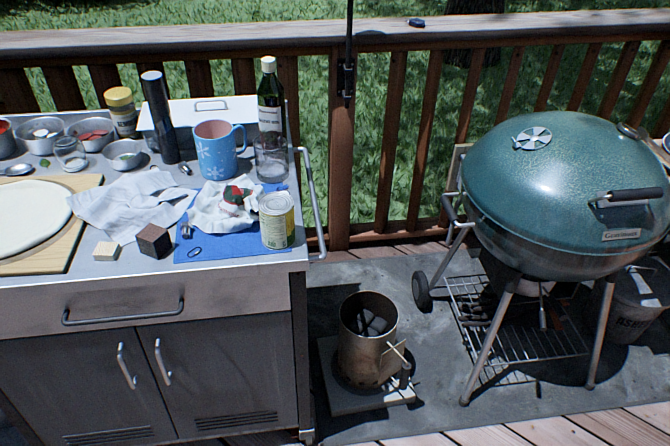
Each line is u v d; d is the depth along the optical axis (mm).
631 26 1787
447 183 2134
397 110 1935
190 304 1143
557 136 1356
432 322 2052
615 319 1901
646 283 1841
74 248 1085
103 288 1049
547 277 1416
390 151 2022
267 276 1119
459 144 2011
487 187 1381
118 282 1044
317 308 2095
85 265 1057
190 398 1393
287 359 1338
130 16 6095
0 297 1025
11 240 1081
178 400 1391
